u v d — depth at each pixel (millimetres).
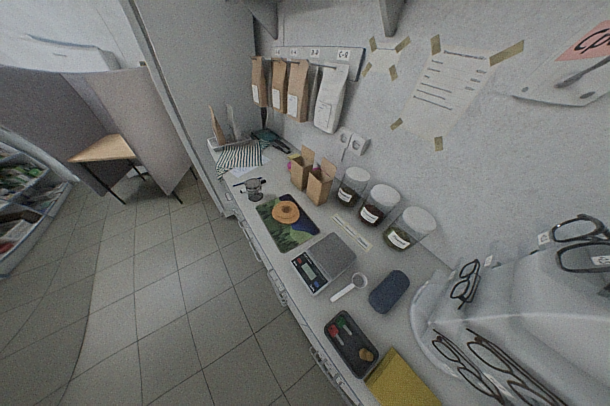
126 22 1308
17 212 1175
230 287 1152
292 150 937
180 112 791
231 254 1342
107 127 1354
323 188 550
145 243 1328
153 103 1181
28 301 874
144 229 1431
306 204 626
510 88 229
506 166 277
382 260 475
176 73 667
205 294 1098
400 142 454
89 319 849
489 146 289
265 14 584
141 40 513
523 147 245
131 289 1041
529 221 272
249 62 826
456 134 332
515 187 275
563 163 213
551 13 179
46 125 918
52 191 1551
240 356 863
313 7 465
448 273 449
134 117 1010
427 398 240
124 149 1179
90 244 1238
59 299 898
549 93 194
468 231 388
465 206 374
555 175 223
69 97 1030
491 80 245
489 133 281
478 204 347
